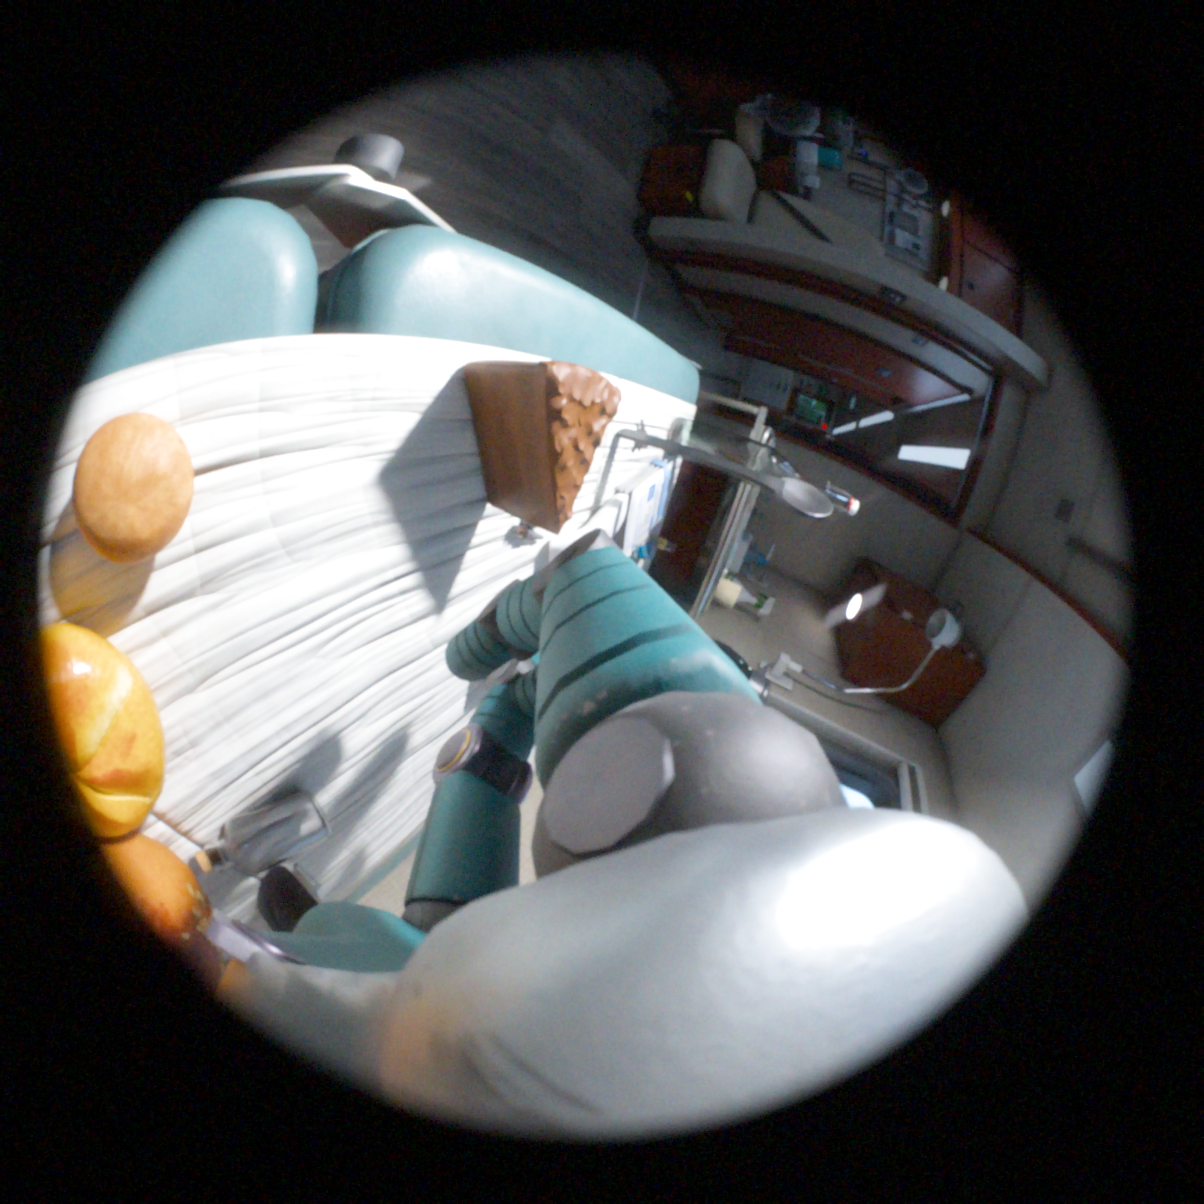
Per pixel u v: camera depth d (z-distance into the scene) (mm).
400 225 97
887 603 874
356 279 94
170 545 69
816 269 884
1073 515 347
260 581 115
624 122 556
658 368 370
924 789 552
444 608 245
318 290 108
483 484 225
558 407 154
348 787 211
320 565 144
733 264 1128
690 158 713
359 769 218
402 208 83
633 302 1456
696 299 1806
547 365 137
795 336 1814
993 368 612
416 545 198
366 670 199
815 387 7092
